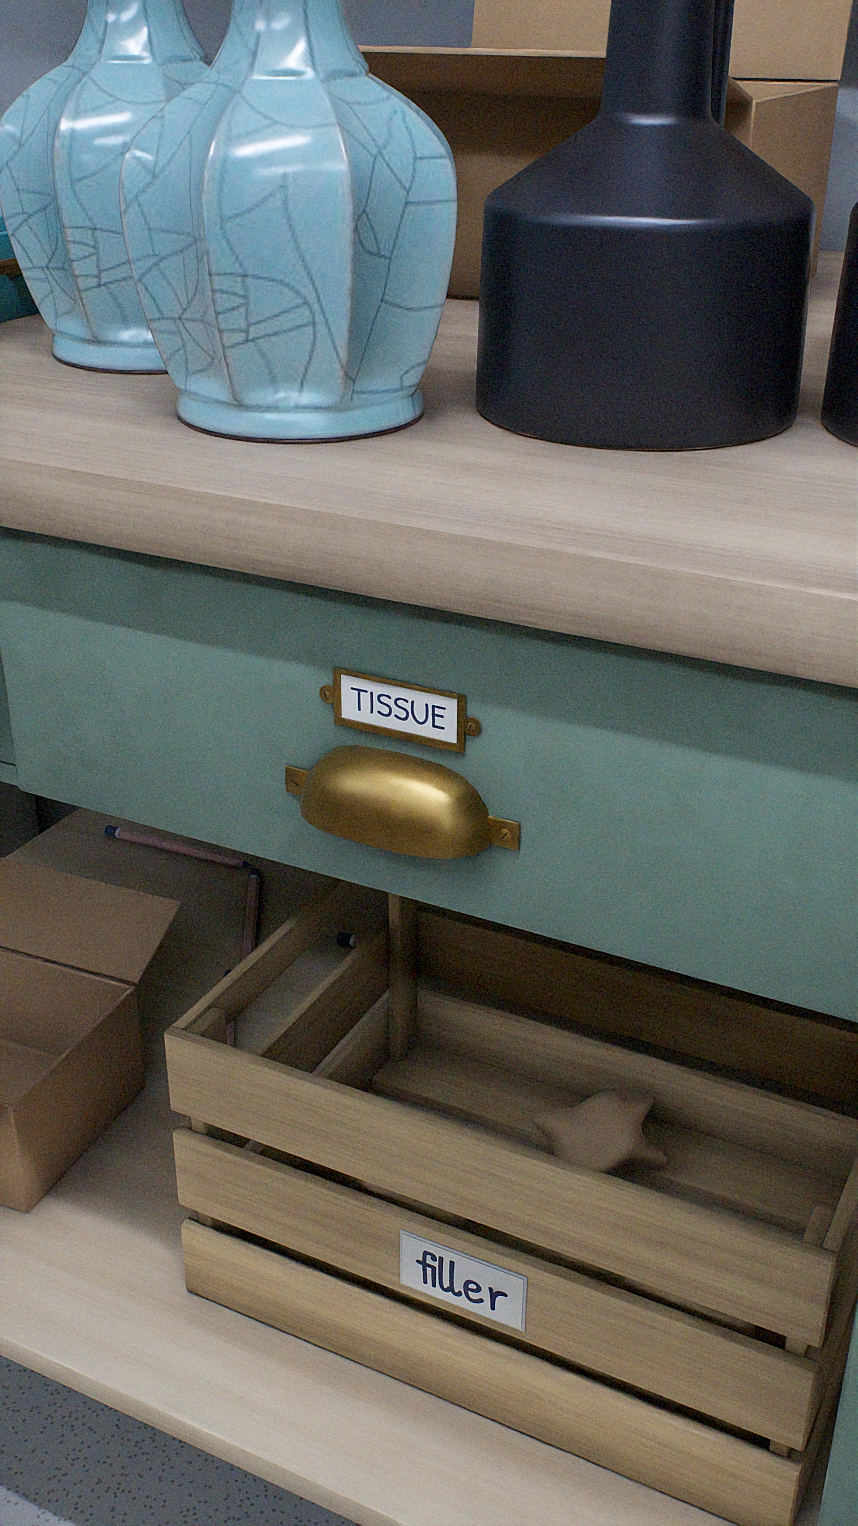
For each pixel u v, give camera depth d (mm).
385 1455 937
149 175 653
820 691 548
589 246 642
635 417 666
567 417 676
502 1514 901
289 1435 949
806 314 695
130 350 798
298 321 655
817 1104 1234
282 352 665
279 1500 1226
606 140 662
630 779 599
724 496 615
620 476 639
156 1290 1054
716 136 664
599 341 656
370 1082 1242
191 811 716
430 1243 916
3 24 1477
